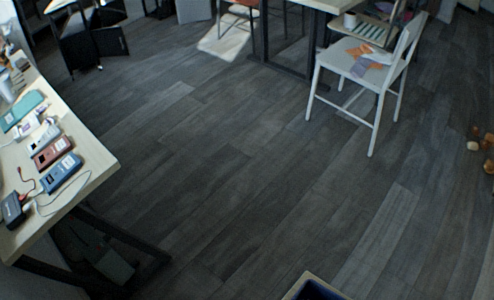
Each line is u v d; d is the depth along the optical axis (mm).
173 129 1850
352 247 1280
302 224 1382
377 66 1444
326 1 1360
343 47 1584
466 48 2582
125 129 1878
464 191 1406
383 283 1142
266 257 1283
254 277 1222
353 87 2054
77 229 1064
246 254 1298
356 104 1929
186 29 2807
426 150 1631
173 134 1821
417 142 1679
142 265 1268
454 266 1127
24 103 919
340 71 1437
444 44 2592
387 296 1097
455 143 1654
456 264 1131
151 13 3083
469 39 2764
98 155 731
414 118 1823
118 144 1793
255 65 2276
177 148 1742
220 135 1793
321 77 2090
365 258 1235
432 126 1766
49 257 1071
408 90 2028
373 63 1461
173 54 2477
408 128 1762
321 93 2015
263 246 1320
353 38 1662
